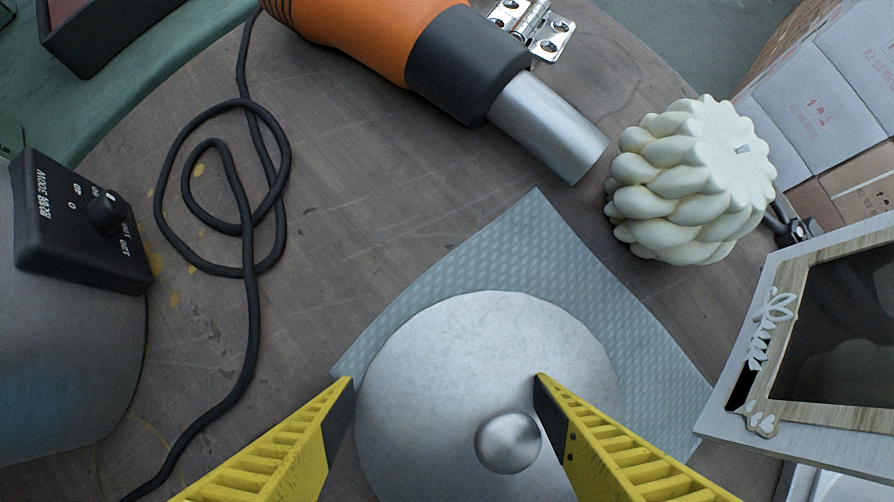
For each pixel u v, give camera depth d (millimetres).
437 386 165
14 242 82
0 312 73
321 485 106
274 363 175
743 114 977
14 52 228
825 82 643
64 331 105
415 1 154
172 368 169
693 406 181
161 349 171
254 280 173
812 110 733
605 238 203
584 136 168
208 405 166
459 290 190
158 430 159
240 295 183
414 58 168
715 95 1282
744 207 118
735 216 124
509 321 177
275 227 193
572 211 206
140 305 164
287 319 182
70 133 202
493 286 192
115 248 140
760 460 173
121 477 147
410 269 192
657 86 239
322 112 213
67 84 215
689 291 199
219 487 69
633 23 1348
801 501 151
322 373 176
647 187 154
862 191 707
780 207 205
